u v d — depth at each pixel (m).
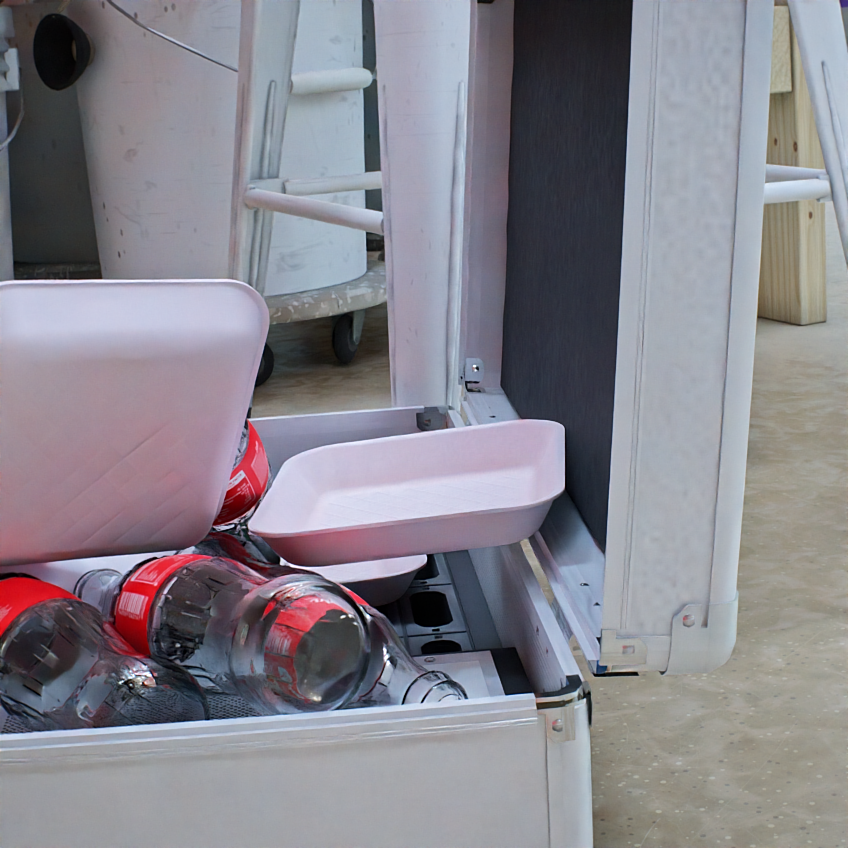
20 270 1.846
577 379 0.733
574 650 0.606
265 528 0.695
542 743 0.557
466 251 0.979
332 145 1.530
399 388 1.042
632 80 0.508
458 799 0.559
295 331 1.844
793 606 0.904
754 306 0.532
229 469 0.698
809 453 1.215
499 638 0.775
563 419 0.768
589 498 0.701
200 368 0.633
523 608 0.692
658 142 0.515
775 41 1.632
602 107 0.678
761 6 0.509
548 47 0.817
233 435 0.665
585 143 0.717
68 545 0.650
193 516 0.675
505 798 0.560
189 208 1.490
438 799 0.558
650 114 0.511
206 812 0.552
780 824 0.657
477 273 0.977
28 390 0.599
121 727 0.547
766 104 0.518
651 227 0.519
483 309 0.983
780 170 1.251
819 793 0.681
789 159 1.677
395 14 1.019
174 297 0.628
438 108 1.016
